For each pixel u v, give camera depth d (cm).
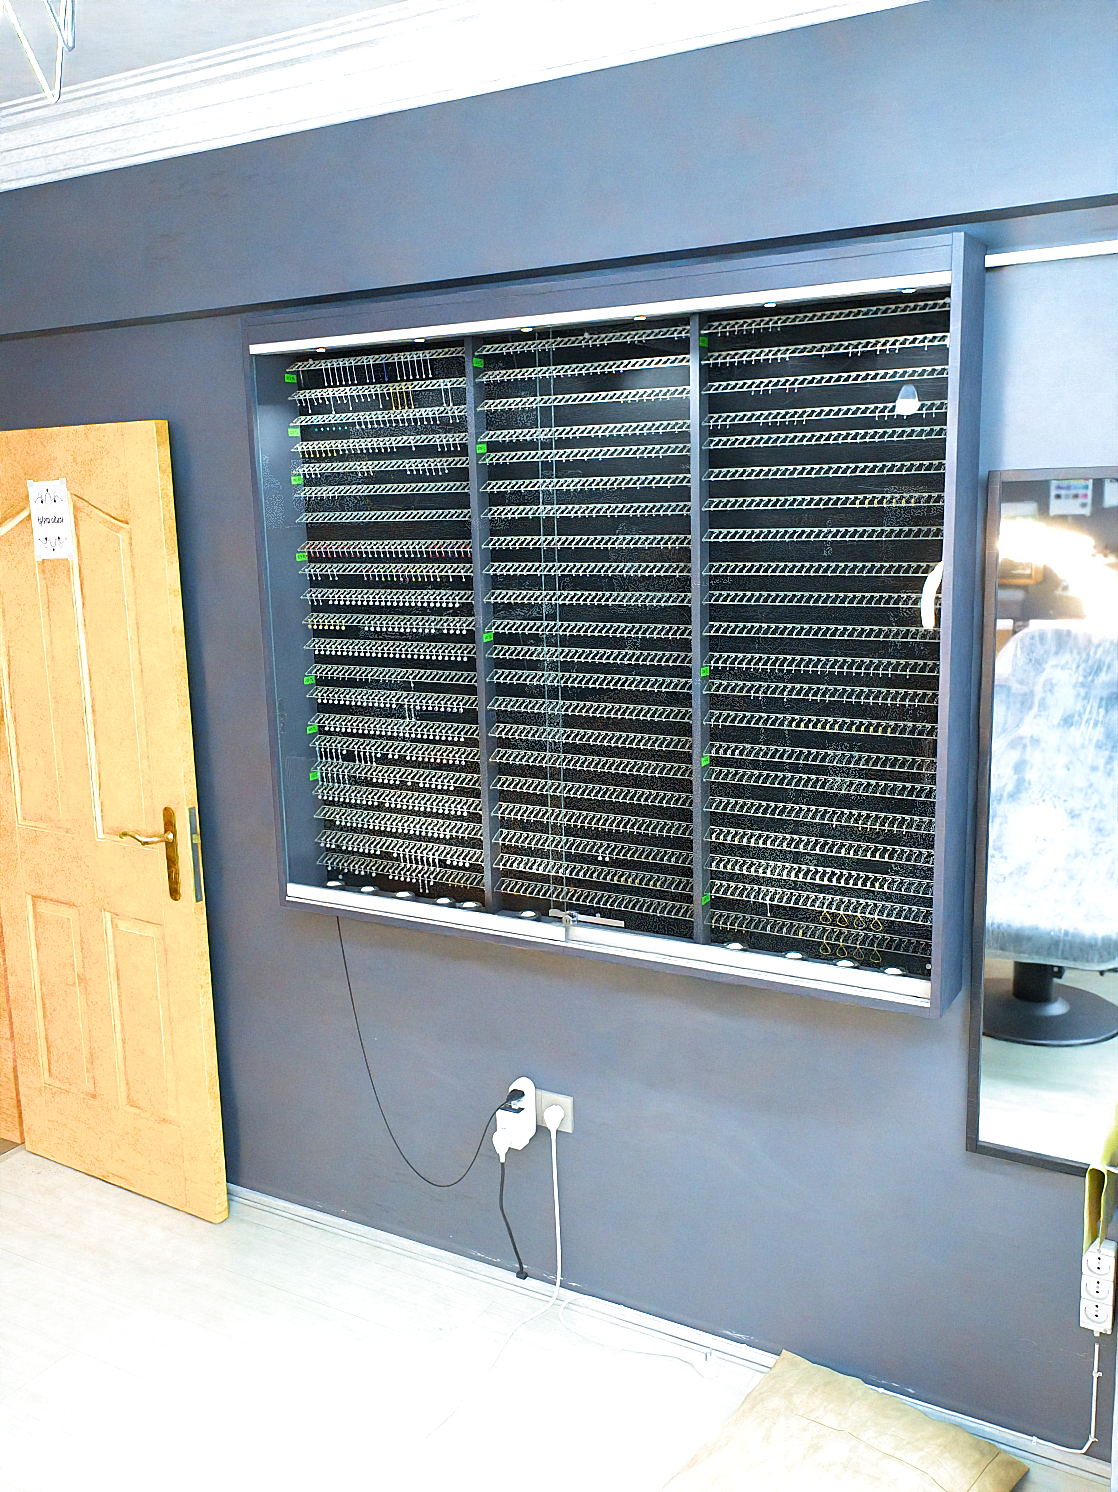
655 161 238.0
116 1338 297.5
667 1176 285.7
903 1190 258.7
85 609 330.5
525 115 249.1
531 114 248.5
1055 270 217.1
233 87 275.5
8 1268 326.2
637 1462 255.2
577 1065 292.5
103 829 341.9
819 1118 265.1
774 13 221.2
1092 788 227.0
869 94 217.9
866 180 220.4
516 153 251.4
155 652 317.8
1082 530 220.7
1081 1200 241.5
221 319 306.5
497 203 255.2
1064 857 231.3
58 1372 286.6
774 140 226.8
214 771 332.8
